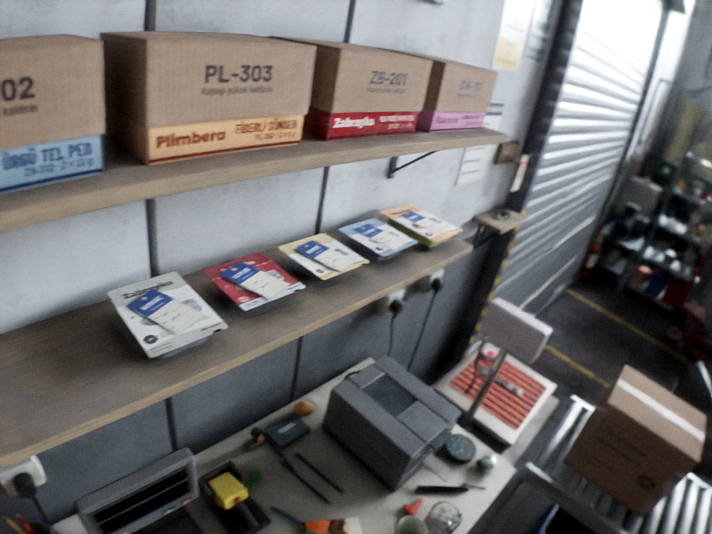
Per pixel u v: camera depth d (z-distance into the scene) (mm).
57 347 588
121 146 492
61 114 353
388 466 1022
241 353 647
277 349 1131
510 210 1728
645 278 3920
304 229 977
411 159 1137
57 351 581
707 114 4891
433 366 2174
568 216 2636
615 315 3619
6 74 300
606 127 2491
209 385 1008
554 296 3574
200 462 1053
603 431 1295
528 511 1873
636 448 1206
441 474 1032
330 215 1017
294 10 680
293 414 1225
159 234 722
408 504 1023
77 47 332
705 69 4776
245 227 853
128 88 432
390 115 683
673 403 1274
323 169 925
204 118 462
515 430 1572
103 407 516
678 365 3041
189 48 408
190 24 576
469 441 1190
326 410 1158
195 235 777
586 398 2625
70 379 543
